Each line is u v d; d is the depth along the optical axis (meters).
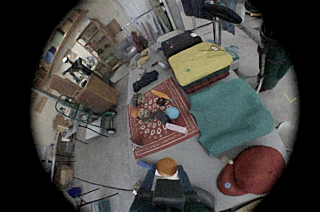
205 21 1.902
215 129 0.317
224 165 0.265
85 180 1.486
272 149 0.164
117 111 1.896
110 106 1.935
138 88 0.635
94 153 1.702
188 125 0.398
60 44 1.525
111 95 1.877
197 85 0.425
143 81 0.625
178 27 0.816
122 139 1.491
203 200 0.207
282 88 0.685
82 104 1.250
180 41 0.542
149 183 0.116
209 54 0.374
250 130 0.230
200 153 0.325
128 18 1.975
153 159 0.395
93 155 1.692
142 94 0.622
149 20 2.252
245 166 0.188
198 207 0.061
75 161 2.013
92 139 1.960
